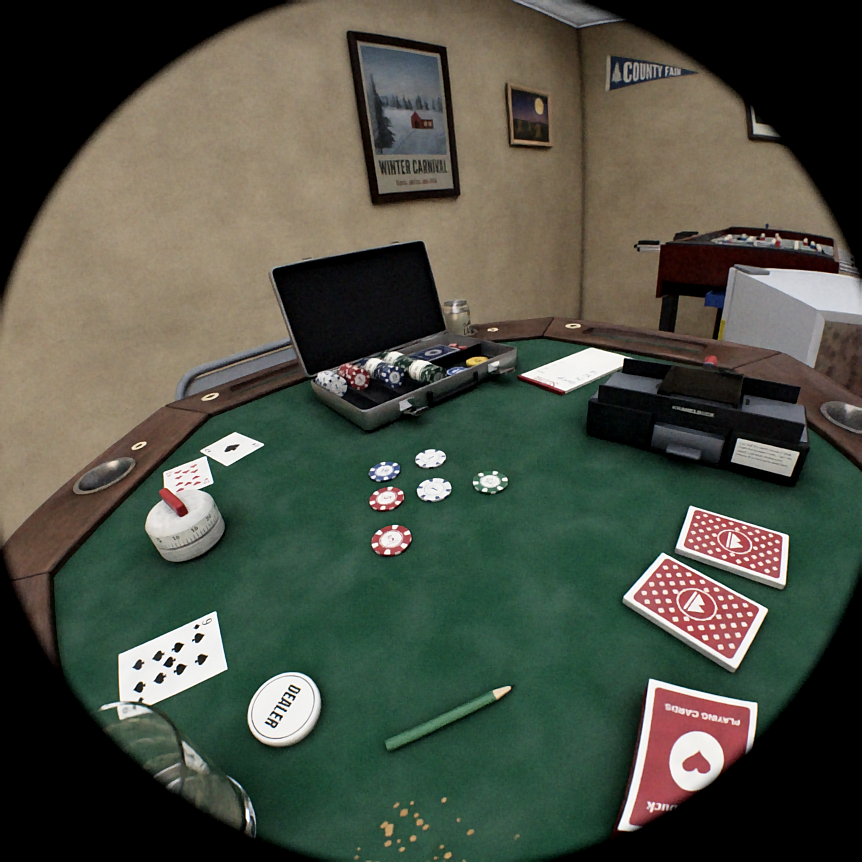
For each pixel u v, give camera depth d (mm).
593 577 315
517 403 608
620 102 2157
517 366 745
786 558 288
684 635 252
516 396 630
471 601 310
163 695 255
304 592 335
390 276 784
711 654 236
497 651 271
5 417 962
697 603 271
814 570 279
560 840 164
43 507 474
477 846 168
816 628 235
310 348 706
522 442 508
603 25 1952
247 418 676
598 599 297
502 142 1974
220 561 377
